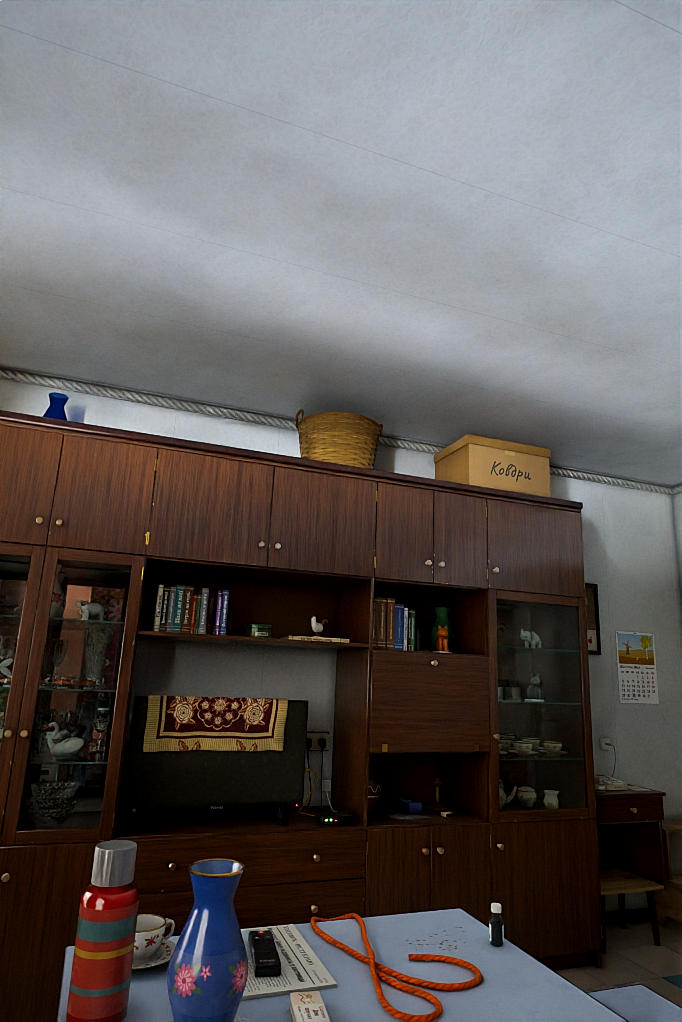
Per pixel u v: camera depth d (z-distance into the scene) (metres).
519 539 3.209
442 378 2.853
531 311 2.309
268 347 2.643
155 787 2.517
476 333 2.471
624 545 4.033
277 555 2.742
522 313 2.324
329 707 3.139
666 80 1.410
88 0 1.290
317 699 3.126
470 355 2.641
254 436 3.299
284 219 1.891
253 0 1.277
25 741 2.267
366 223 1.894
